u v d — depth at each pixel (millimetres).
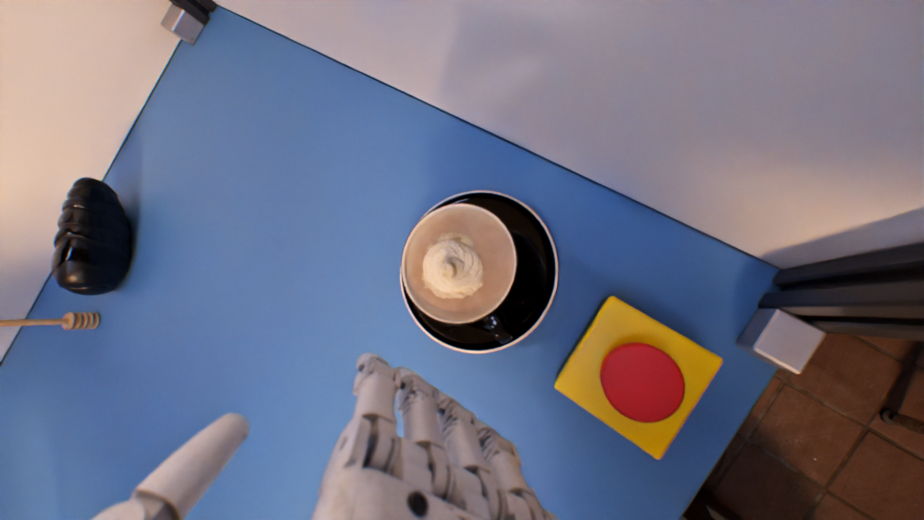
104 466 400
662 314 259
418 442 117
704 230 254
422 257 262
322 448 324
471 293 248
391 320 322
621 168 237
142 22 426
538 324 284
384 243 335
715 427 241
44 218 443
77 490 407
